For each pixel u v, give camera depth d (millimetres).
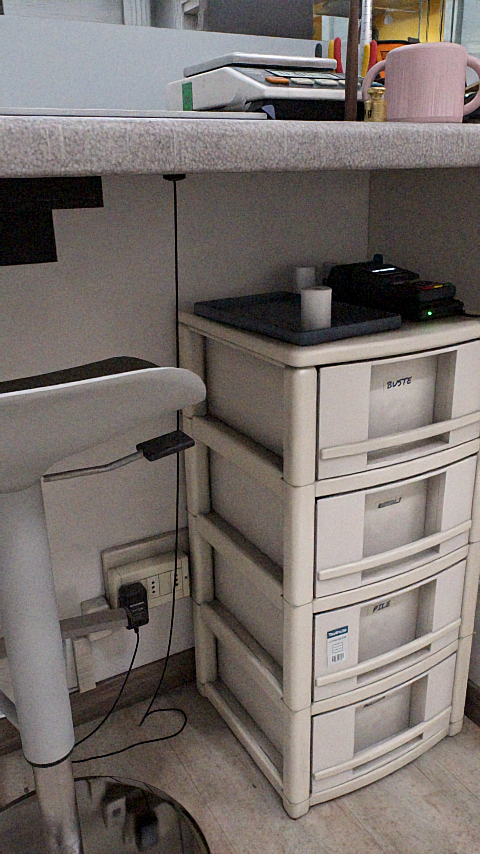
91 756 1225
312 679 1024
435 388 1003
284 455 898
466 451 1029
